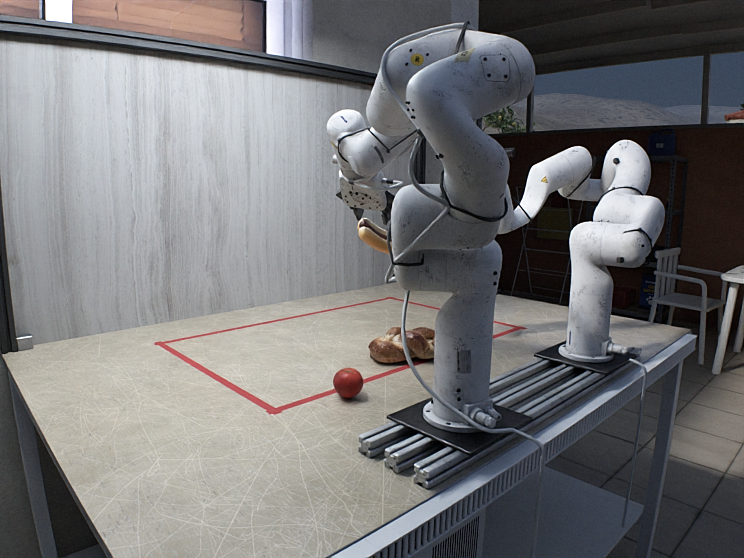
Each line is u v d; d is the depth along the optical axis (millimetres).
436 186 743
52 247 1366
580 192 1390
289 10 1930
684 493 2145
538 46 5045
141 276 1548
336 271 2069
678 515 1994
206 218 1668
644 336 1490
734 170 4537
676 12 3789
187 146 1591
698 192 4798
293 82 1818
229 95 1662
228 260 1742
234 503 697
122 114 1445
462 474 777
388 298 1991
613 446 2591
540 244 6147
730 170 4562
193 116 1590
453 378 839
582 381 1067
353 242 2109
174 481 745
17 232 1301
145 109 1487
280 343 1423
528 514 1685
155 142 1522
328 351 1359
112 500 689
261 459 816
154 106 1504
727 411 2950
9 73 1232
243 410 996
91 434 877
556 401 978
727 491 2136
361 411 1000
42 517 1374
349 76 1932
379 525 656
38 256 1345
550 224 5834
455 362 833
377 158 946
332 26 1977
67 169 1366
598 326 1162
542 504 1739
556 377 1097
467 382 834
